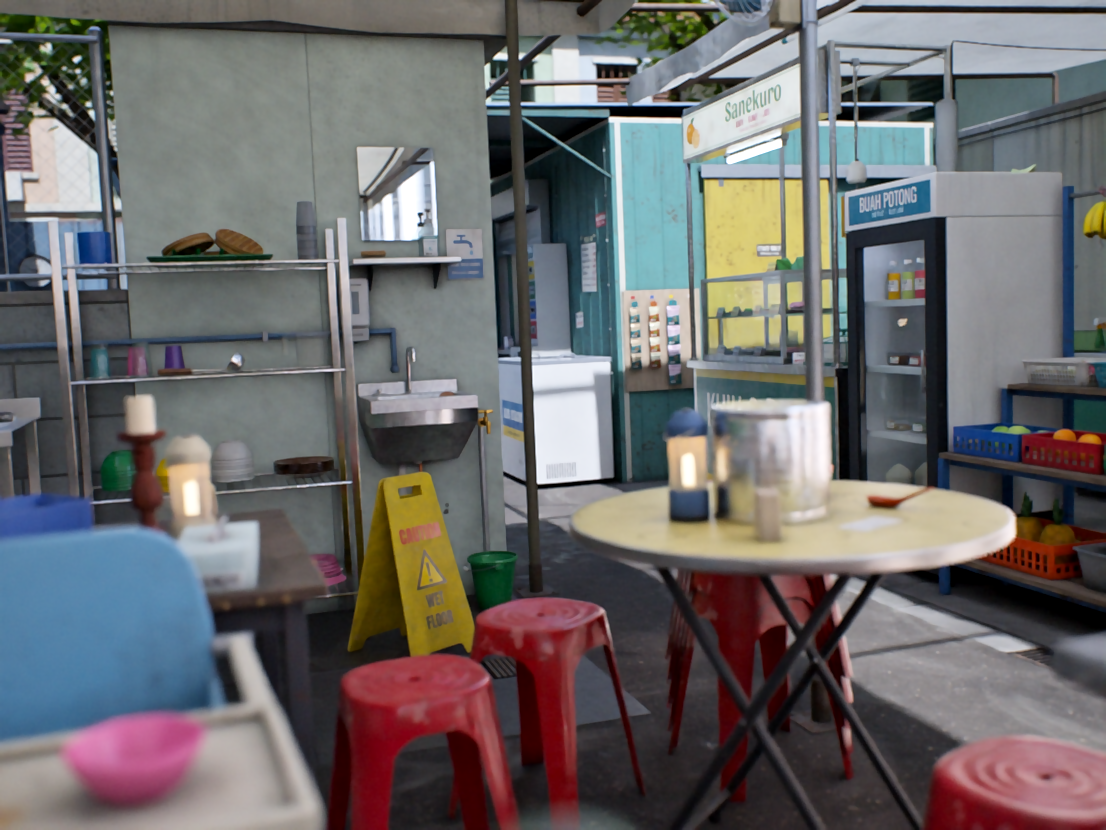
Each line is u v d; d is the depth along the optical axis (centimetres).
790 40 498.5
